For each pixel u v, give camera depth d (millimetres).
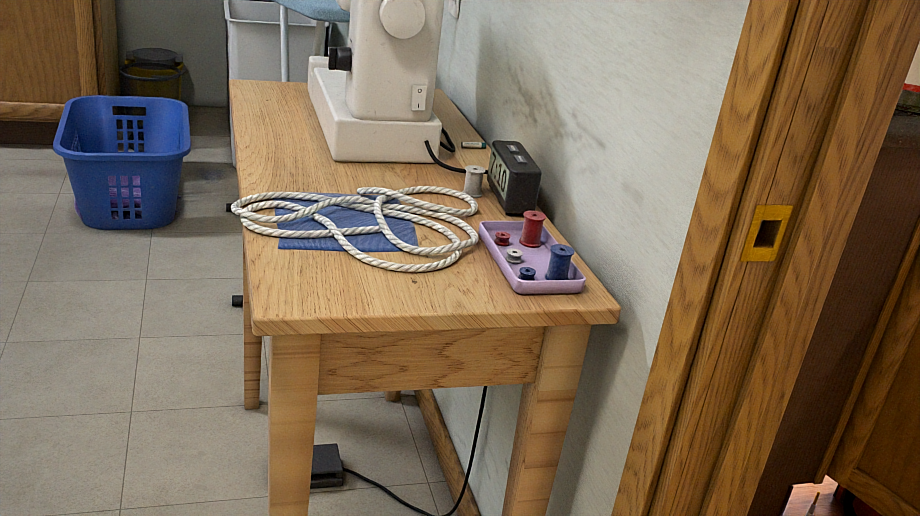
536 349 1059
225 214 2857
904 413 1614
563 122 1225
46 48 2982
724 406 919
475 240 1101
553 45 1256
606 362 1102
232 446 1834
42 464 1720
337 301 948
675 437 941
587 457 1161
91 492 1668
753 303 860
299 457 1026
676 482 957
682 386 916
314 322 914
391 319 937
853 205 832
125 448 1790
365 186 1255
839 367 1631
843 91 760
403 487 1782
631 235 1033
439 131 1345
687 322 893
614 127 1072
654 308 982
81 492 1665
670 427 941
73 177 2553
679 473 951
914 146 1372
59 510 1617
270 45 3025
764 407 918
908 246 1525
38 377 1967
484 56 1566
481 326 972
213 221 2799
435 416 1888
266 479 1756
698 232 871
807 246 826
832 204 810
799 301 858
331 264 1025
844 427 1707
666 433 944
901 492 1643
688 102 908
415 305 961
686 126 912
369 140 1323
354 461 1836
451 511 1662
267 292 948
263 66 3055
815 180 796
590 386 1149
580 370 1071
